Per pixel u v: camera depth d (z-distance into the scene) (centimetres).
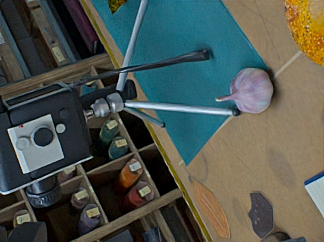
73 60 253.8
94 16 93.2
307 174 51.4
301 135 49.8
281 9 45.4
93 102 66.0
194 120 70.7
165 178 251.9
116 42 87.5
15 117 54.2
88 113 62.5
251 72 49.5
